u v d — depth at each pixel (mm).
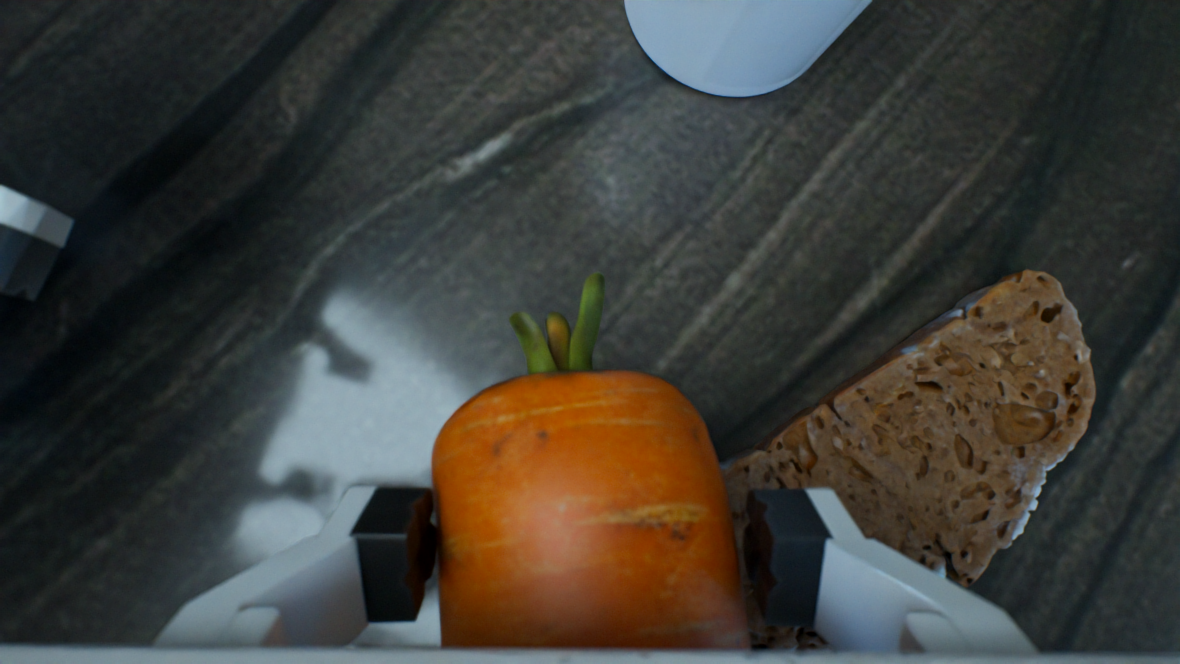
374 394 201
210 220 206
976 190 228
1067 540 211
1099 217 230
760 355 213
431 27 222
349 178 211
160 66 212
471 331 207
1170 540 214
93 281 200
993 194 229
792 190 223
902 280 221
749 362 212
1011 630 80
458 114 218
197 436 195
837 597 100
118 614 186
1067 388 205
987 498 198
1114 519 214
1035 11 242
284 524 194
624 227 216
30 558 187
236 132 211
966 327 203
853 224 223
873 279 220
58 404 194
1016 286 205
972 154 230
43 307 198
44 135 206
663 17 199
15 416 192
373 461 198
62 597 186
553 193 216
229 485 194
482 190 214
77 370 196
